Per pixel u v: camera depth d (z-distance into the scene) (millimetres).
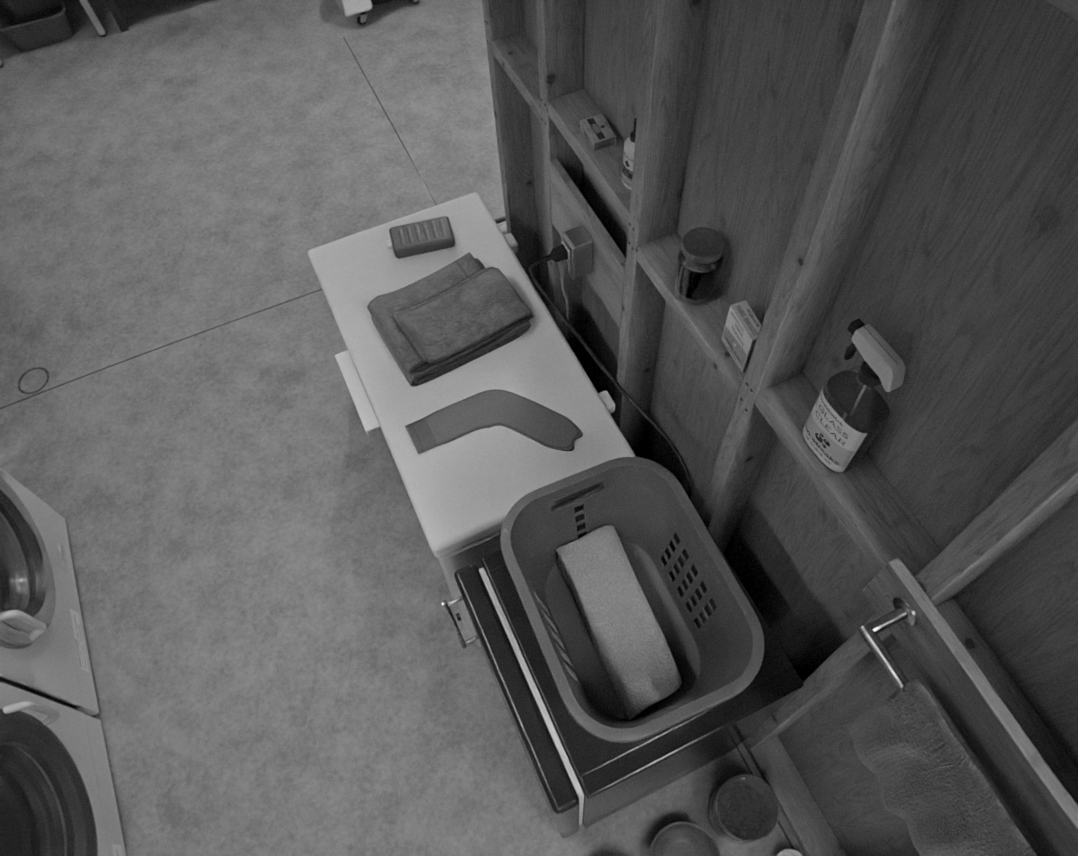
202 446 2799
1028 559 987
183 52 3984
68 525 2657
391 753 2260
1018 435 925
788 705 1764
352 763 2249
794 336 1203
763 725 1995
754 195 1255
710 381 1692
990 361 922
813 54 999
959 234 891
